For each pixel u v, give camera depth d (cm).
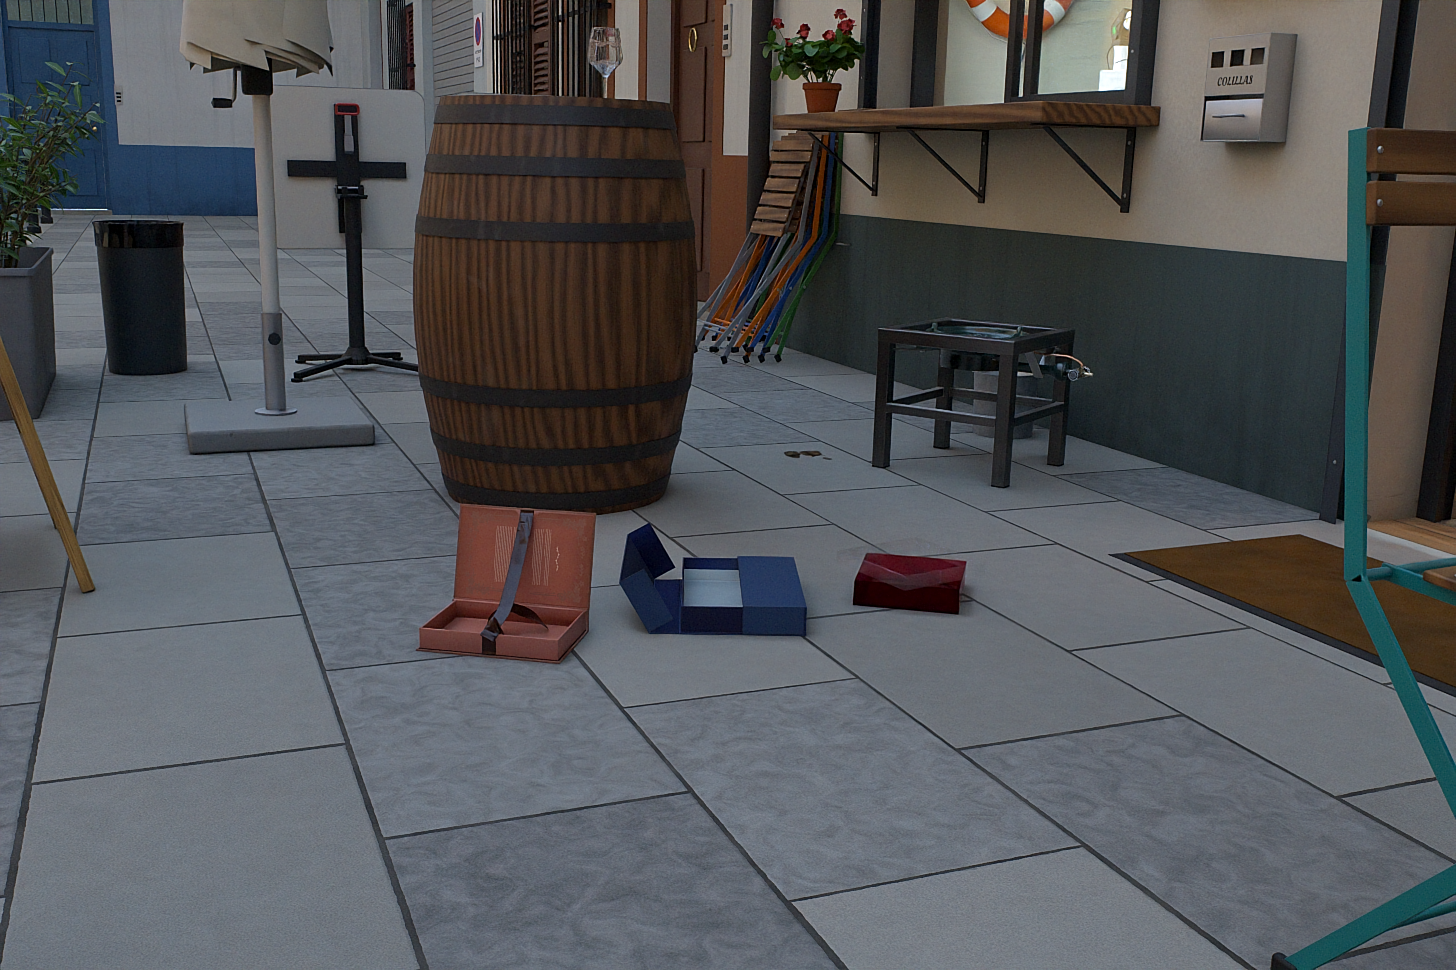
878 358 382.2
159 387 490.3
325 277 936.1
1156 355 401.2
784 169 589.9
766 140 633.1
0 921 151.1
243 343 607.3
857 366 573.2
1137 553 304.1
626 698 217.8
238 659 230.4
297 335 637.9
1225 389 376.1
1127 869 168.2
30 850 166.4
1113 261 416.5
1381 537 326.2
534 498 324.2
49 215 1499.2
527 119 305.3
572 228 306.4
